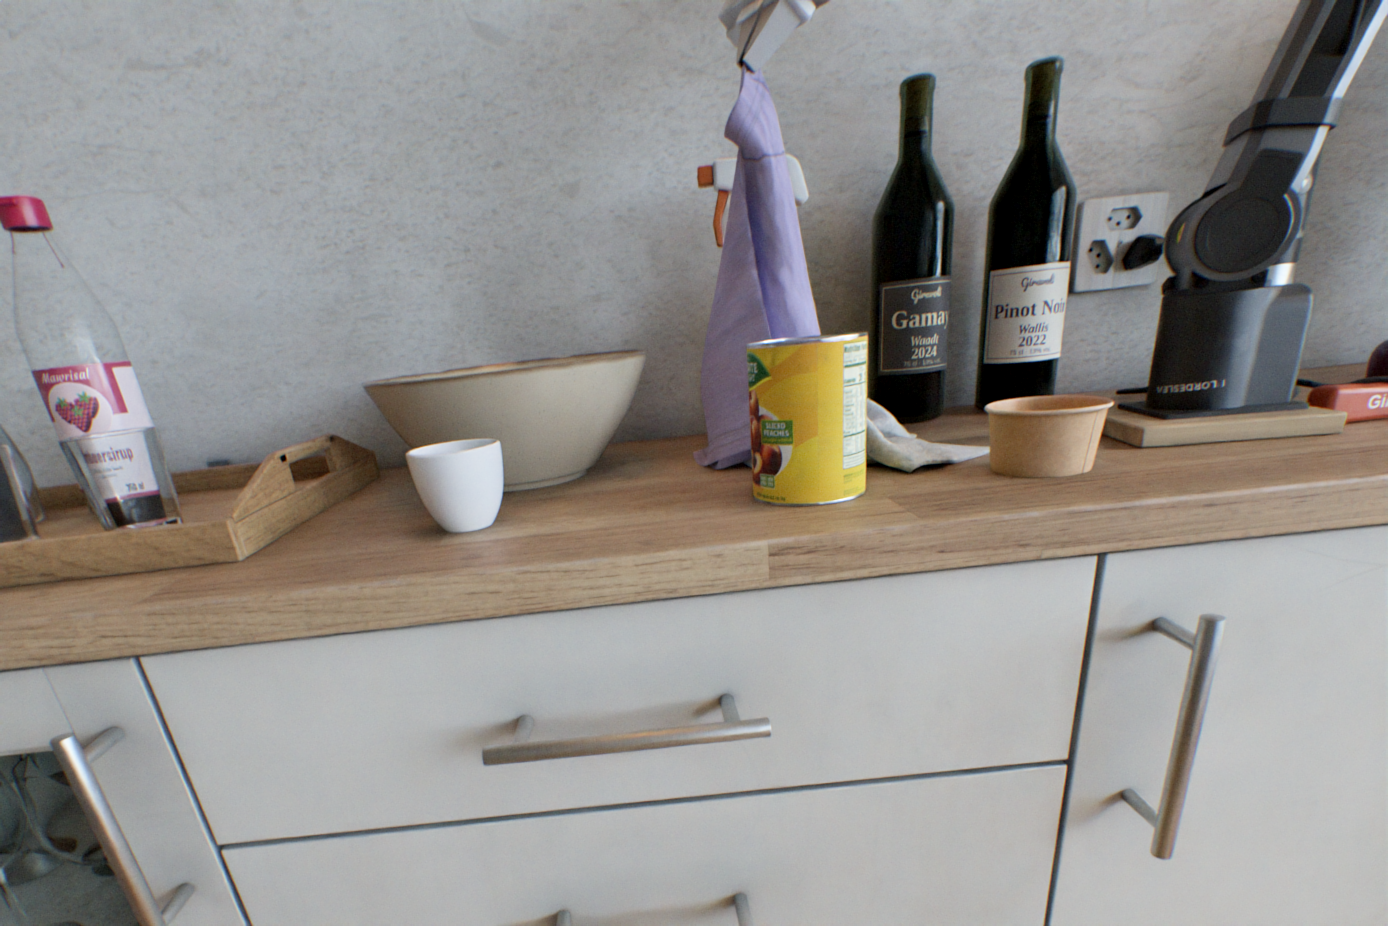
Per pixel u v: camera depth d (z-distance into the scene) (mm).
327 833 500
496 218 740
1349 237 767
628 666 448
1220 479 429
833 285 773
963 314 788
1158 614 442
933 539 412
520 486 623
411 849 499
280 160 716
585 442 603
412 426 576
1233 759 486
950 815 499
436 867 505
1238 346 517
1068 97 711
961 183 738
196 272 753
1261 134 465
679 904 524
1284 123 458
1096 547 416
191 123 702
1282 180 466
